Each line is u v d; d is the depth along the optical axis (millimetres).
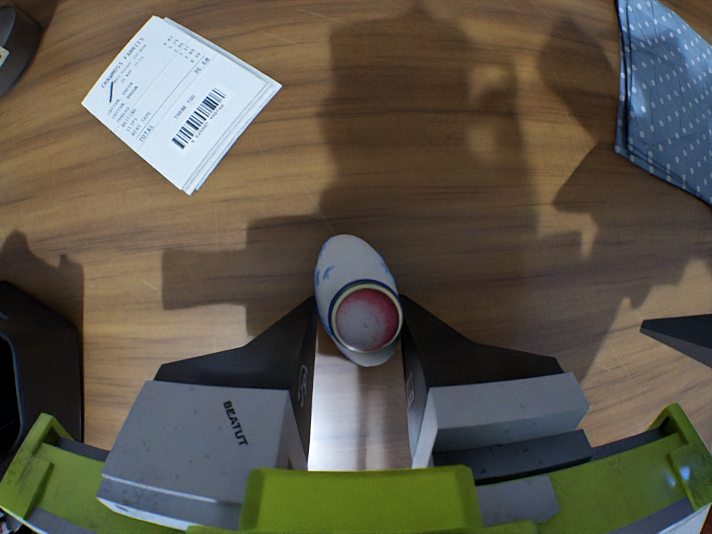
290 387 77
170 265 142
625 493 51
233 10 140
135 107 135
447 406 68
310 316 114
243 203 143
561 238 149
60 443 68
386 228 145
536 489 50
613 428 153
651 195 151
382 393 147
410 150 145
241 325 144
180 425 64
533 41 146
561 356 150
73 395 132
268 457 59
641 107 144
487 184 147
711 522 372
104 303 141
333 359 146
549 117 147
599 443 153
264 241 144
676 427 61
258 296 144
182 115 136
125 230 141
